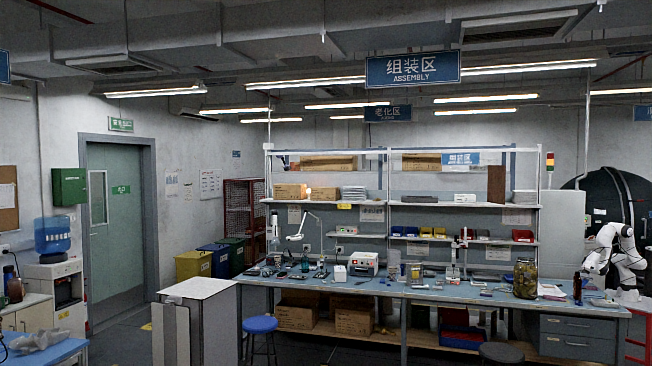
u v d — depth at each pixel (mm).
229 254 6064
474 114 7185
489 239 3488
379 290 3236
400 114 4492
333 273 3733
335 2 1986
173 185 5501
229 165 6975
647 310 3202
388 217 3876
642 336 4137
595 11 1716
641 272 6480
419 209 3809
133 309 4973
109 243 4643
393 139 7613
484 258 3670
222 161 6748
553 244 3600
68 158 3951
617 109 6576
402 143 7569
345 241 4030
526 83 6925
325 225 4082
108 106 4420
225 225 6768
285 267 3960
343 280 3452
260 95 8172
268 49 2301
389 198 3864
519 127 6993
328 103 5184
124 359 3713
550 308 2883
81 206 4090
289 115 6725
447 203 3524
